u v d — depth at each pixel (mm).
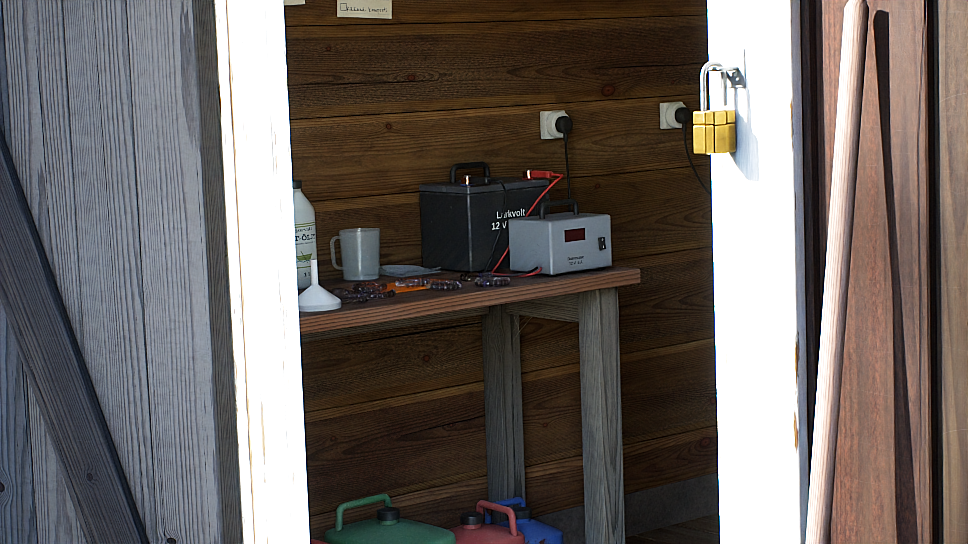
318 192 4373
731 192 2095
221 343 2822
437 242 4494
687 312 5158
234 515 2859
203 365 2818
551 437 4876
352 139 4423
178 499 2879
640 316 5048
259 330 2877
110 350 2923
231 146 2861
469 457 4709
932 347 1943
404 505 4591
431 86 4559
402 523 4231
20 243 2981
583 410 4440
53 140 2940
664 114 5025
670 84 5059
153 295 2859
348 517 4489
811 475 1960
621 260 5003
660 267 5083
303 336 4317
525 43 4735
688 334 5169
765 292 2073
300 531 2934
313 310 3889
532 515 4861
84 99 2892
